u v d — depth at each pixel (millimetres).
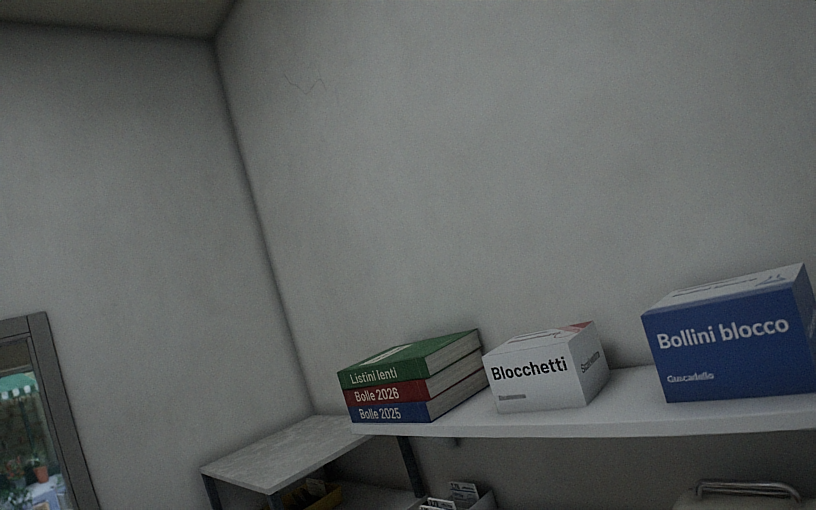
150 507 1165
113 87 1403
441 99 989
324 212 1343
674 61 670
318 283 1421
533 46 825
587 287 825
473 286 1006
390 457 1309
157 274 1353
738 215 642
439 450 1161
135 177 1382
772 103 591
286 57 1363
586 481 880
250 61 1510
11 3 1173
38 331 1102
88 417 1133
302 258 1462
